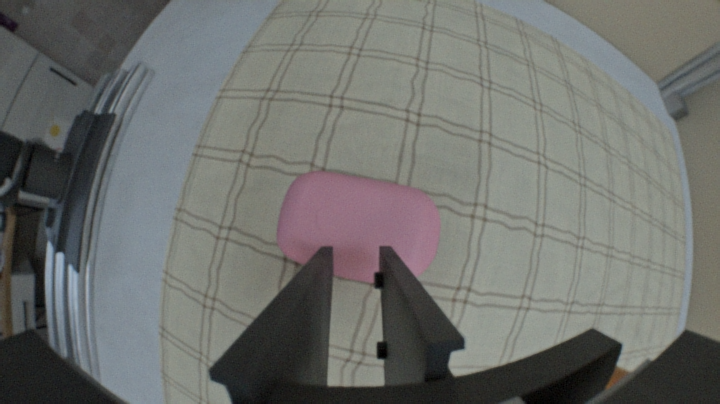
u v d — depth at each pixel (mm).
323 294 67
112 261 166
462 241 149
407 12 186
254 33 194
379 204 135
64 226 141
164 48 214
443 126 162
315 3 197
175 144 179
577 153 151
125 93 171
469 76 169
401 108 167
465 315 140
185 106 186
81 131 150
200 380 141
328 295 78
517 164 154
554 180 150
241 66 186
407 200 135
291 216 133
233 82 183
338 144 165
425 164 159
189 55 201
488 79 168
